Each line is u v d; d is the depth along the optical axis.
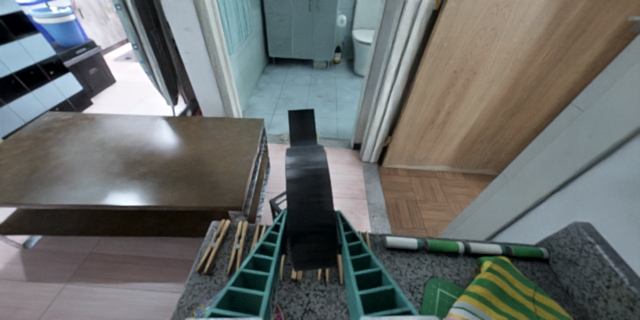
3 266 1.074
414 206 1.429
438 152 1.525
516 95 1.200
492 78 1.142
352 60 3.112
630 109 0.244
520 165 0.380
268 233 0.121
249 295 0.084
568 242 0.284
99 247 1.157
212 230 0.320
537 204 0.343
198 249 1.174
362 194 1.478
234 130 1.199
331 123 2.029
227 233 0.318
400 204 1.435
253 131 1.200
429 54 1.076
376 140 1.530
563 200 0.310
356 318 0.080
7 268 1.068
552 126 0.333
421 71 1.137
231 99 1.532
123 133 1.140
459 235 0.508
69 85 1.855
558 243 0.296
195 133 1.166
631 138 0.248
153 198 0.875
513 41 1.016
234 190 0.920
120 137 1.117
